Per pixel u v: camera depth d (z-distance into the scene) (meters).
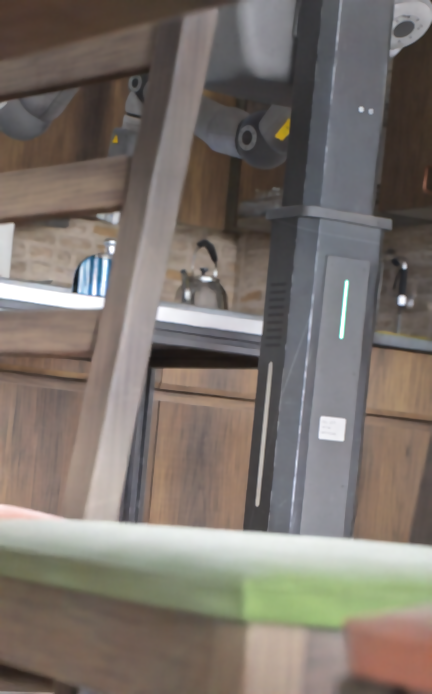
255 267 8.387
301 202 3.001
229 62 3.072
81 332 1.692
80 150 7.668
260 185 8.067
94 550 1.122
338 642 1.023
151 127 1.641
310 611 1.002
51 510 4.671
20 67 1.843
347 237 3.003
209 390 4.859
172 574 1.036
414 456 5.200
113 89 7.710
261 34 3.030
